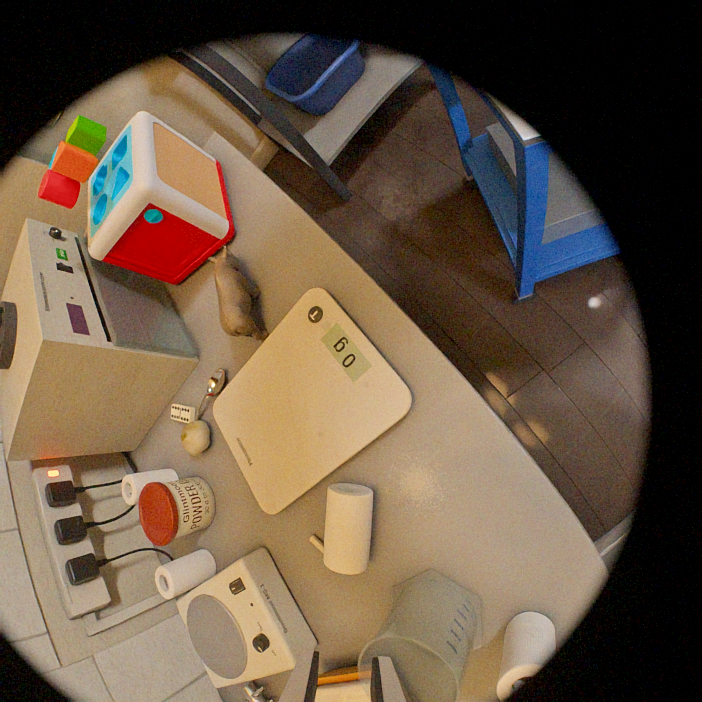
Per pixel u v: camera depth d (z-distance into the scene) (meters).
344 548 0.285
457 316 1.031
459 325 1.028
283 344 0.362
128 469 0.597
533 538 0.233
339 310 0.321
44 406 0.377
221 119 1.261
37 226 0.413
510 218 0.752
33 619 0.354
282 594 0.359
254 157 1.473
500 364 0.955
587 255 0.656
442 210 1.054
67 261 0.413
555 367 0.863
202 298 0.475
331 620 0.338
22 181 0.407
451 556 0.270
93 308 0.390
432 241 1.077
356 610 0.321
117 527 0.527
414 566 0.289
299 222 0.373
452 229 1.036
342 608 0.331
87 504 0.516
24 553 0.403
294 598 0.368
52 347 0.320
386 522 0.306
